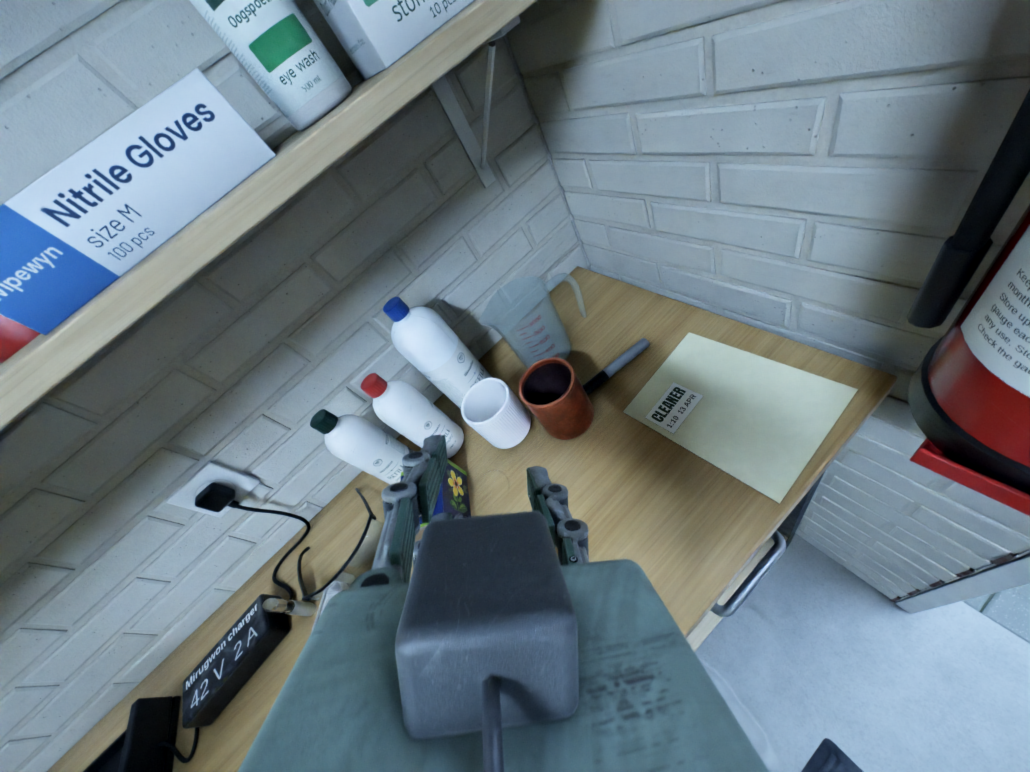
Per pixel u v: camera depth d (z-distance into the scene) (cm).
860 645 87.5
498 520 8.9
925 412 27.5
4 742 56.9
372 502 64.8
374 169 49.9
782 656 92.2
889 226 33.9
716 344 52.5
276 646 55.6
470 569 7.2
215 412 52.3
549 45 47.2
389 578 10.2
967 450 25.1
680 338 56.0
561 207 70.2
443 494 49.6
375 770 5.8
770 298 49.9
